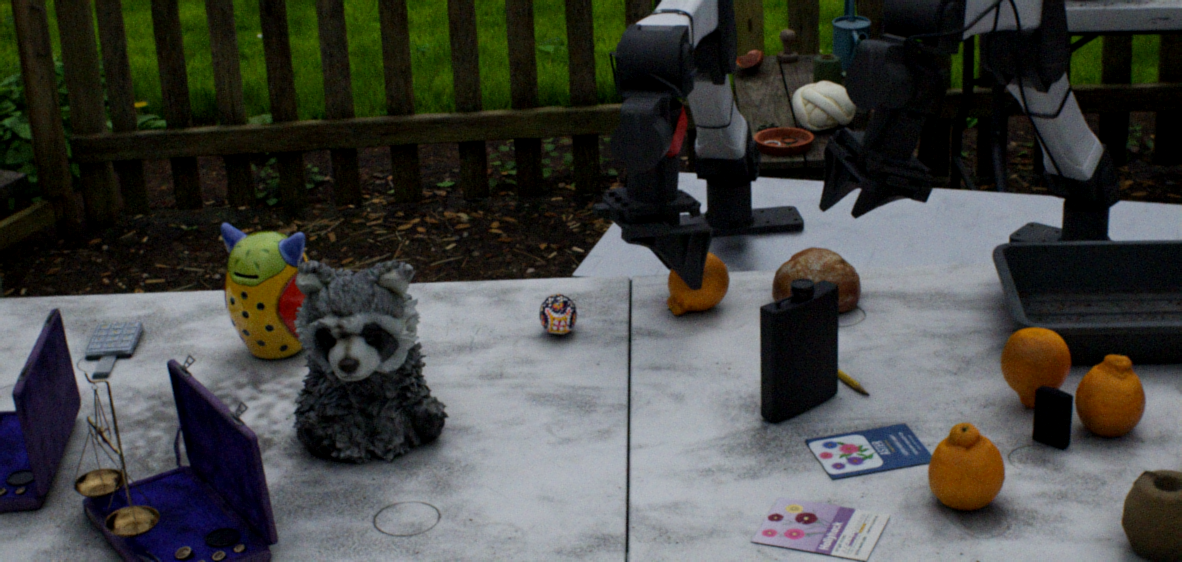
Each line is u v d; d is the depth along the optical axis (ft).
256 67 18.862
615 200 6.454
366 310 5.431
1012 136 15.747
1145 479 4.908
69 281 13.738
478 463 5.670
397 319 5.496
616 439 5.773
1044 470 5.425
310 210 14.900
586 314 6.695
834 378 5.929
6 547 5.293
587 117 14.360
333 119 14.468
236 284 6.311
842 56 12.505
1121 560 4.923
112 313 6.930
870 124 6.251
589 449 5.720
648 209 6.355
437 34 19.700
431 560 5.142
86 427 6.023
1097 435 5.608
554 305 6.464
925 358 6.198
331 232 14.424
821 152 11.120
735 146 7.634
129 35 20.386
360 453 5.679
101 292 13.499
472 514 5.376
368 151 16.215
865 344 6.330
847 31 12.416
